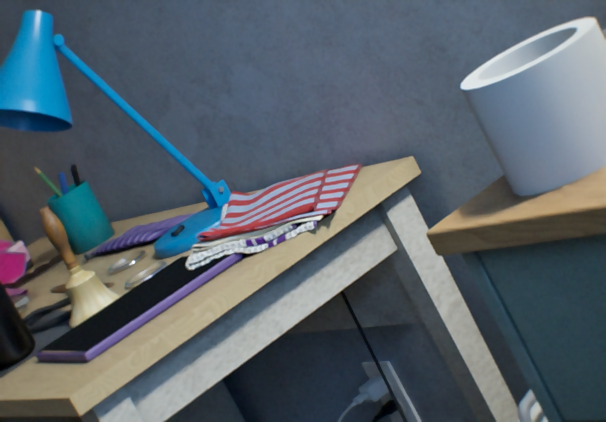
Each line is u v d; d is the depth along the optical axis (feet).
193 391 6.944
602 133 4.590
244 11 7.977
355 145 7.868
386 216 7.492
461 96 7.130
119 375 6.647
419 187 7.670
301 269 7.274
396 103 7.481
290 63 7.917
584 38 4.584
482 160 7.243
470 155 7.286
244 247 7.257
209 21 8.236
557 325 4.760
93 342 7.006
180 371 6.922
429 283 7.566
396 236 7.516
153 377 6.856
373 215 7.498
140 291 7.482
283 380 9.520
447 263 7.808
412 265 7.542
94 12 8.993
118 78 9.161
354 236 7.434
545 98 4.559
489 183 7.287
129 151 9.483
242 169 8.703
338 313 8.357
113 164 9.700
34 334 7.969
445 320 7.594
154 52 8.754
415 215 7.559
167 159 9.217
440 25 6.998
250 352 7.103
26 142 10.379
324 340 8.969
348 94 7.707
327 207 7.282
